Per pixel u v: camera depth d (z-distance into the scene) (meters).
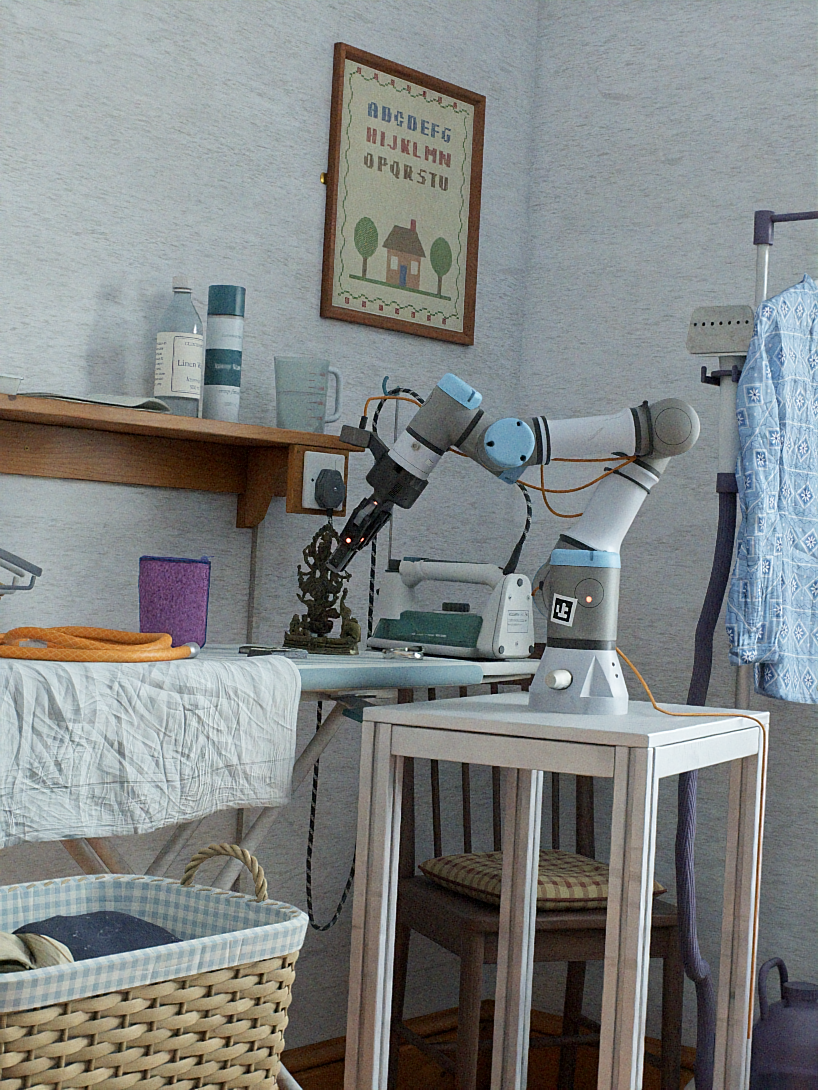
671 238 3.256
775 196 3.125
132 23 2.679
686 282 3.232
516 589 2.592
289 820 3.003
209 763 2.052
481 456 2.400
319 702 2.764
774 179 3.128
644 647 3.259
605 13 3.365
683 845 2.644
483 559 3.388
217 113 2.820
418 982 3.282
